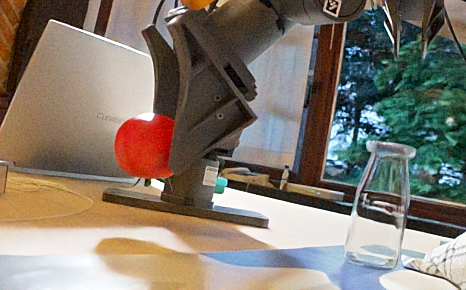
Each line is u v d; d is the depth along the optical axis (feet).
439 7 1.461
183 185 1.588
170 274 0.754
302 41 6.992
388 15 1.532
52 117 1.901
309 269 0.977
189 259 0.888
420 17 1.561
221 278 0.777
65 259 0.715
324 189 6.318
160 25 7.470
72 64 1.779
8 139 1.817
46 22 5.627
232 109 1.114
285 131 7.102
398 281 0.980
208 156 1.617
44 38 1.607
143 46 7.050
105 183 2.256
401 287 0.923
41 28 5.586
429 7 1.373
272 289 0.765
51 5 5.628
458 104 15.534
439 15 1.493
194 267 0.834
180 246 1.030
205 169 1.603
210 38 0.979
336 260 1.166
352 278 0.965
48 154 2.031
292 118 7.005
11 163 1.923
